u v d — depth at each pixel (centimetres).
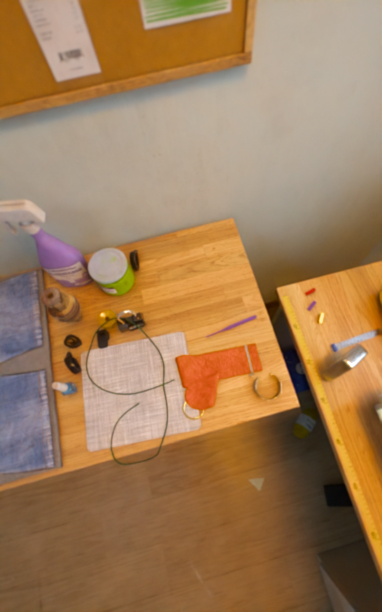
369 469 62.9
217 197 73.1
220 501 130.0
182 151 58.7
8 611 120.2
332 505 124.7
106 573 123.0
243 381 65.5
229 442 137.4
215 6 38.8
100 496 132.1
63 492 133.1
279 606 117.8
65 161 54.1
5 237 66.7
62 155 53.0
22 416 63.0
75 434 63.1
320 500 128.8
